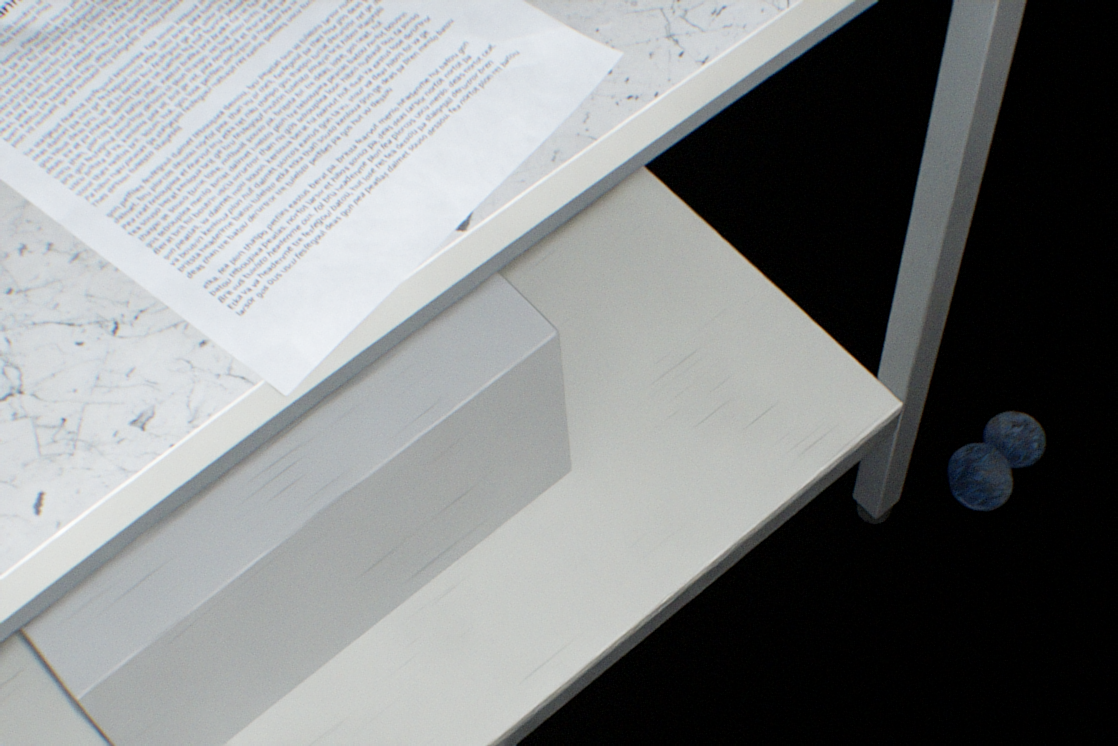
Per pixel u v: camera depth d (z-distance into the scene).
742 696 1.547
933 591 1.589
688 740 1.530
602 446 1.390
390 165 0.776
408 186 0.771
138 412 0.725
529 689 1.307
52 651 1.101
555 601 1.336
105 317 0.744
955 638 1.570
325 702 1.301
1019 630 1.574
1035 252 1.740
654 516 1.365
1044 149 1.793
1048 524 1.617
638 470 1.381
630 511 1.367
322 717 1.296
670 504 1.370
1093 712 1.542
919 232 1.225
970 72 1.059
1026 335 1.700
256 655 1.222
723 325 1.436
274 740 1.288
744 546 1.381
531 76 0.797
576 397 1.408
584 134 0.784
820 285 1.721
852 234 1.746
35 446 0.718
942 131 1.124
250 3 0.815
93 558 0.753
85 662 1.098
